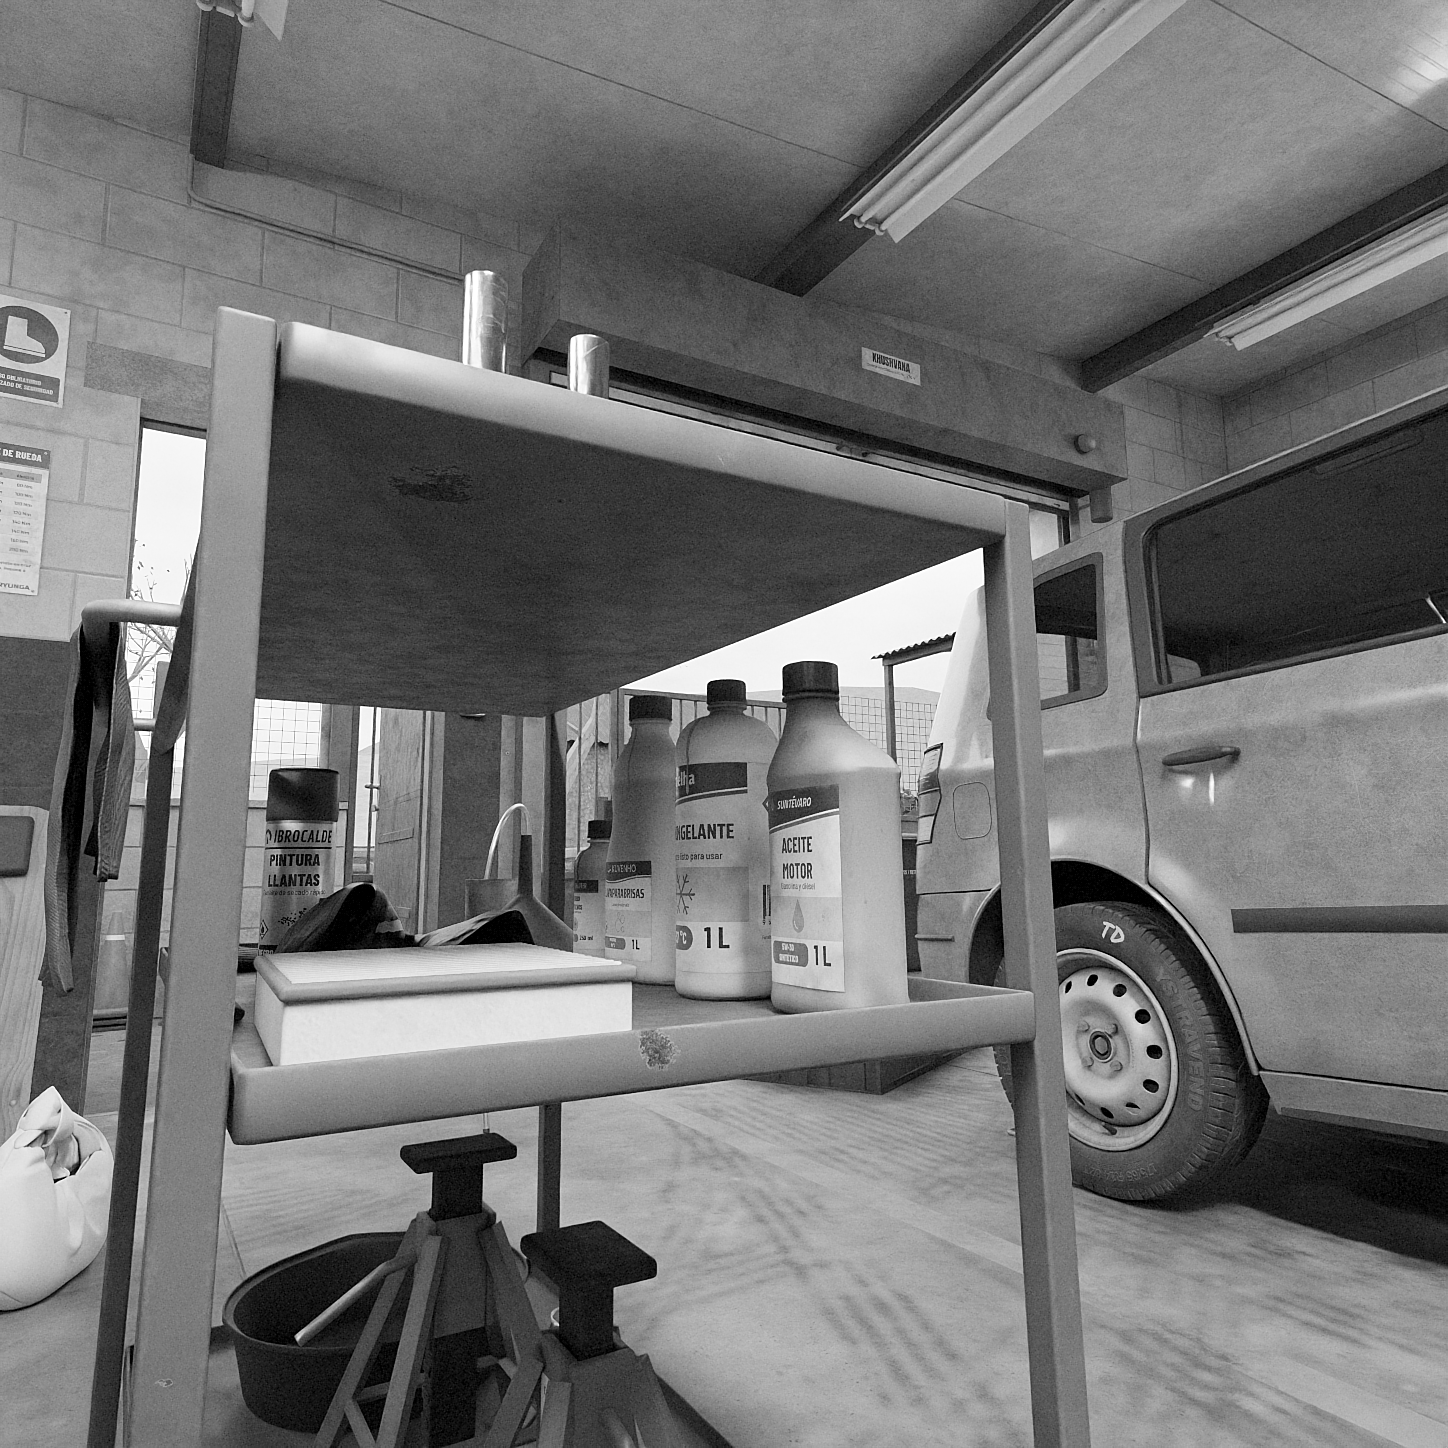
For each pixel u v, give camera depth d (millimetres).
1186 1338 1420
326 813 961
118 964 4535
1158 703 1964
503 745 3392
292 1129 418
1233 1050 1846
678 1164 2268
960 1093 2959
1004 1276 1633
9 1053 2425
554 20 2832
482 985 524
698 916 764
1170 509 2141
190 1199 401
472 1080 457
